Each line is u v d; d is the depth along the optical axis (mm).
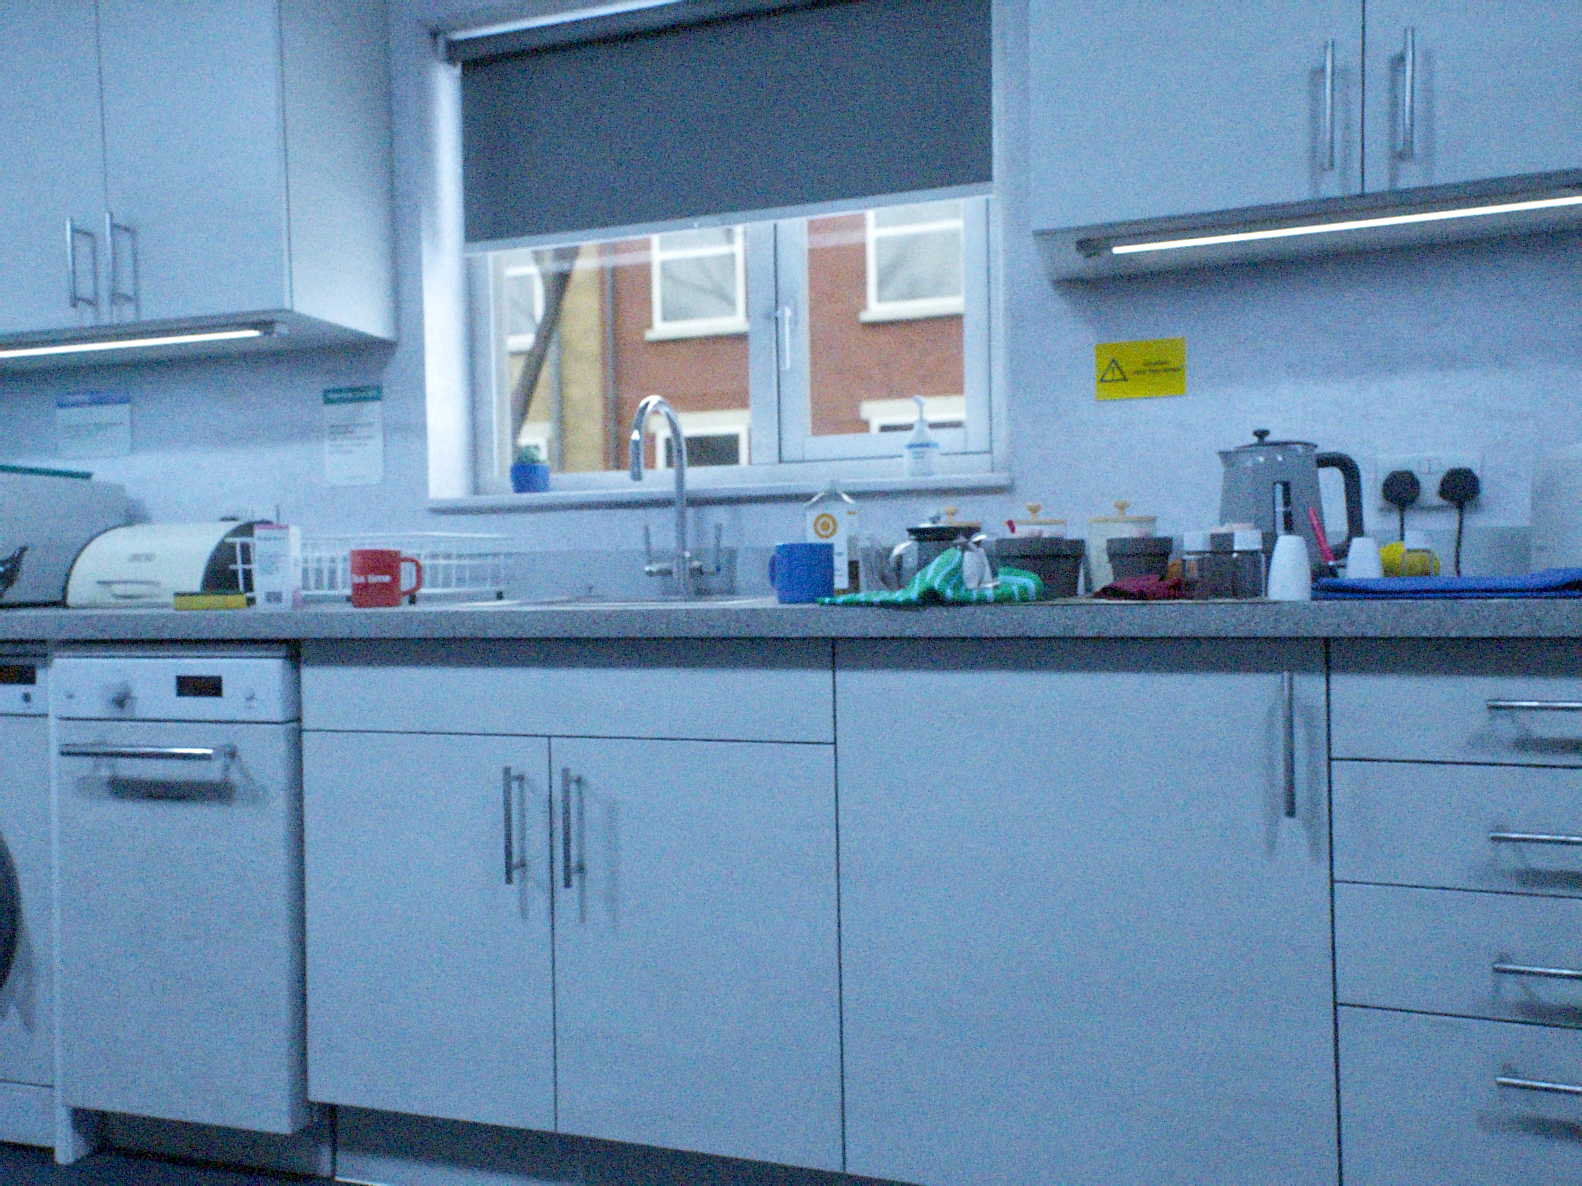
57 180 2269
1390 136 1577
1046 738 1469
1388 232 1778
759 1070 1594
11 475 2352
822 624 1513
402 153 2425
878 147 2222
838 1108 1561
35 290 2292
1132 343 1994
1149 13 1665
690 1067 1625
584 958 1671
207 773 1838
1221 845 1409
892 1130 1540
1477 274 1842
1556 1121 1313
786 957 1579
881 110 2220
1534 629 1273
